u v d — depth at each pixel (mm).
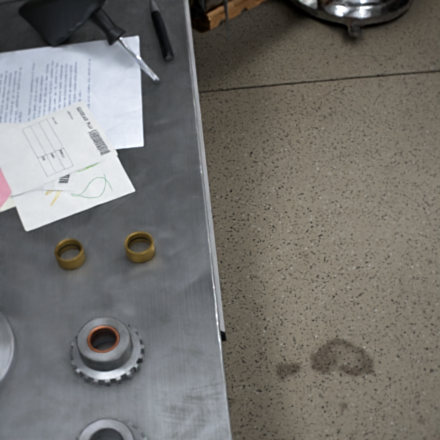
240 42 2336
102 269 756
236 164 2055
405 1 2344
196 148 840
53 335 716
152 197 805
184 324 716
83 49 946
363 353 1717
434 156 2037
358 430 1611
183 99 885
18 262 766
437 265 1839
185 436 652
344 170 2025
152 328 715
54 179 823
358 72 2236
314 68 2254
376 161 2037
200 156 834
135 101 887
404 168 2018
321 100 2176
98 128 864
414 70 2231
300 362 1713
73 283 748
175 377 685
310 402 1656
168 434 654
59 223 791
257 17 2402
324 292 1815
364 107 2153
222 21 1997
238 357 1729
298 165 2042
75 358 691
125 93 896
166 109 877
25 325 723
